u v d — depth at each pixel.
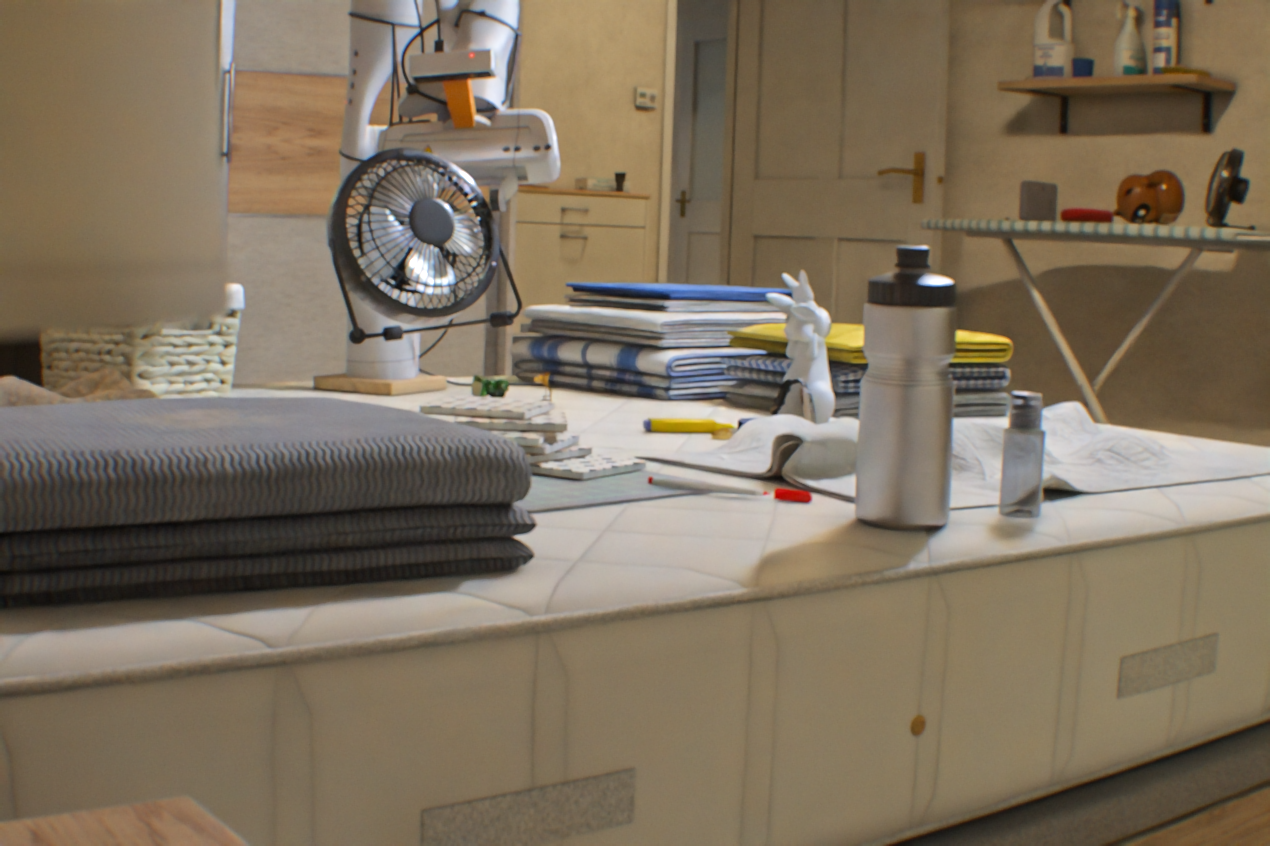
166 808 0.662
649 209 7.672
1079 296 4.402
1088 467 1.587
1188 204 4.095
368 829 0.872
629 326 2.190
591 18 7.342
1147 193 3.692
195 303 0.227
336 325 3.898
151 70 0.212
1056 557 1.228
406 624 0.896
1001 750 1.203
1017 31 4.520
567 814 0.953
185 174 0.225
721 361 2.136
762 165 5.256
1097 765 1.296
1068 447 1.748
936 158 4.622
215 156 0.244
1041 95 4.428
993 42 4.594
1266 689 1.447
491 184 1.740
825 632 1.070
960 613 1.152
